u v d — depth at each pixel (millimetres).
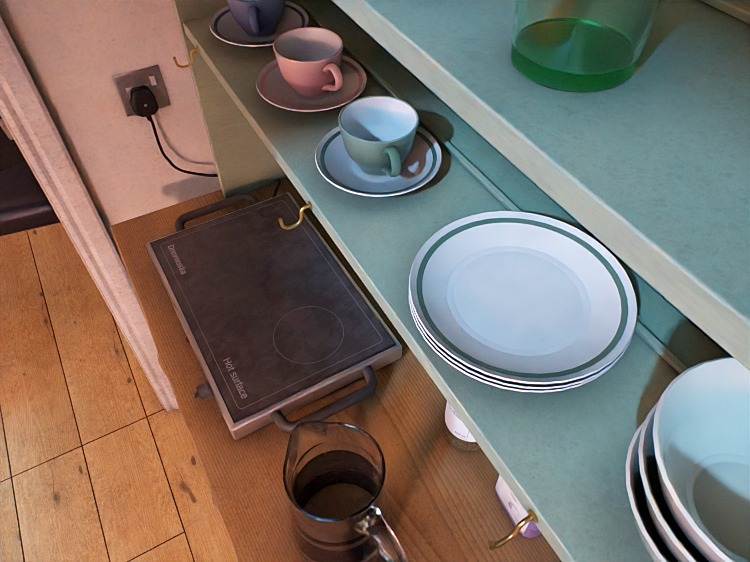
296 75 743
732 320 225
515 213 603
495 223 600
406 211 654
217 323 945
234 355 906
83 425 1849
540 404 499
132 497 1703
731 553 368
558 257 580
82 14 1035
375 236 629
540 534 778
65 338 2060
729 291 228
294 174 695
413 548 770
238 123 1101
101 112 1161
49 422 1856
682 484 389
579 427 486
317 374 884
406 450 855
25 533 1644
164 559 1596
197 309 964
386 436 869
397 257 609
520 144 296
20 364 1993
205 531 1641
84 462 1771
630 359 528
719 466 403
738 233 248
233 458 849
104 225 1319
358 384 926
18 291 2197
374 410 897
